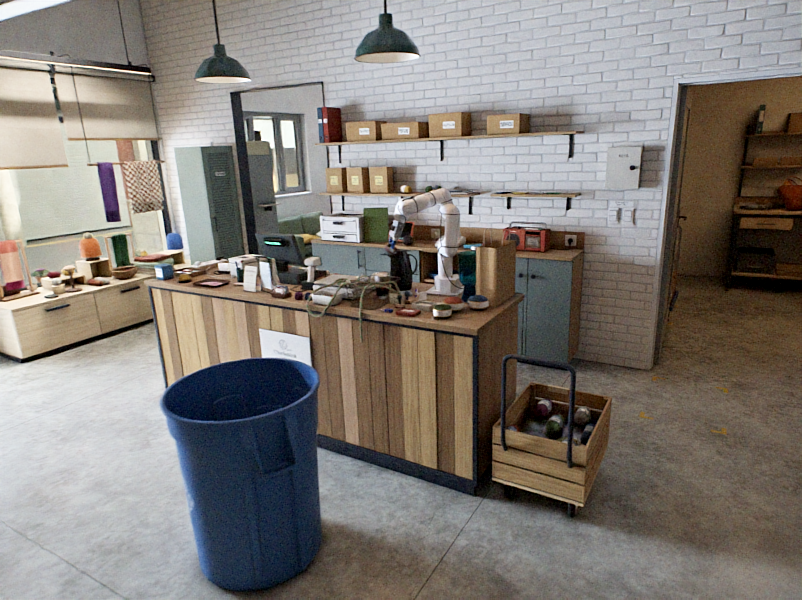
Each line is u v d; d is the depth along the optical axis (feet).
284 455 6.773
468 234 14.928
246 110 23.832
